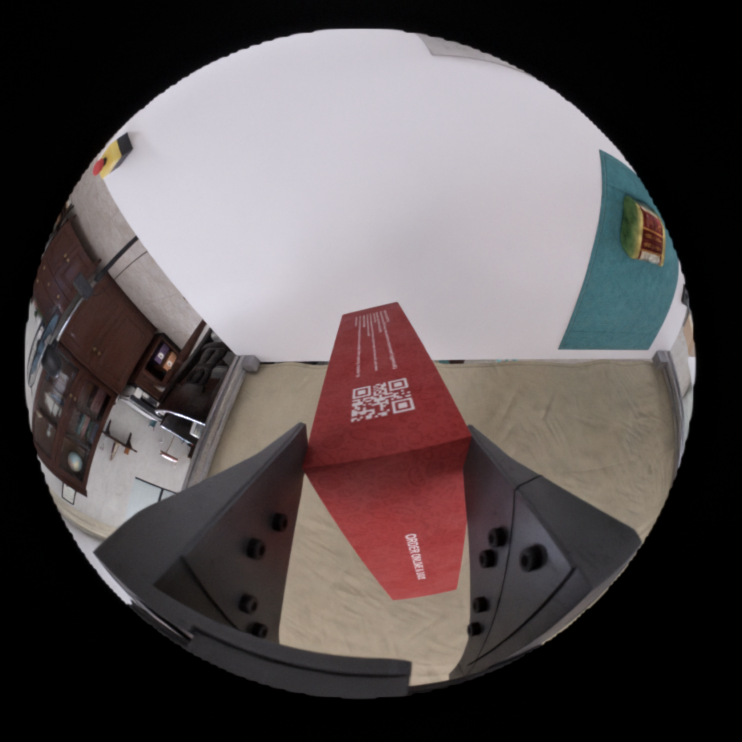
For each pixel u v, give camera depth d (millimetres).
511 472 56
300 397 649
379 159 260
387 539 112
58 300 957
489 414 482
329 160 270
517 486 50
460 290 410
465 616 267
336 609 328
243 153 262
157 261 456
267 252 415
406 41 101
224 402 650
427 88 166
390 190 295
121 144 168
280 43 99
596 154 141
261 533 57
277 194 320
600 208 206
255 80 162
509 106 153
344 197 314
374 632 285
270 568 58
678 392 255
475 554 64
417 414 100
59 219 600
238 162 275
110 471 1687
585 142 137
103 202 891
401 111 200
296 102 199
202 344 1143
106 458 1673
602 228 228
